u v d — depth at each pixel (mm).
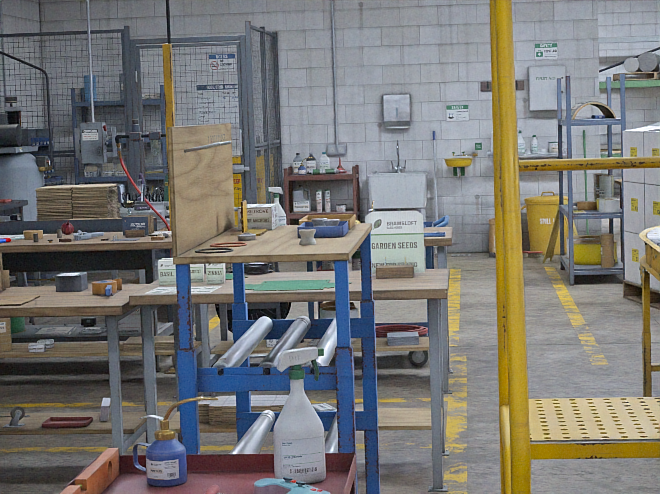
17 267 9233
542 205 15435
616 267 12908
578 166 2795
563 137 15863
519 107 15876
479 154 15959
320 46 16006
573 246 12850
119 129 16285
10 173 13603
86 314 6148
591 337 9997
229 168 4259
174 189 3452
